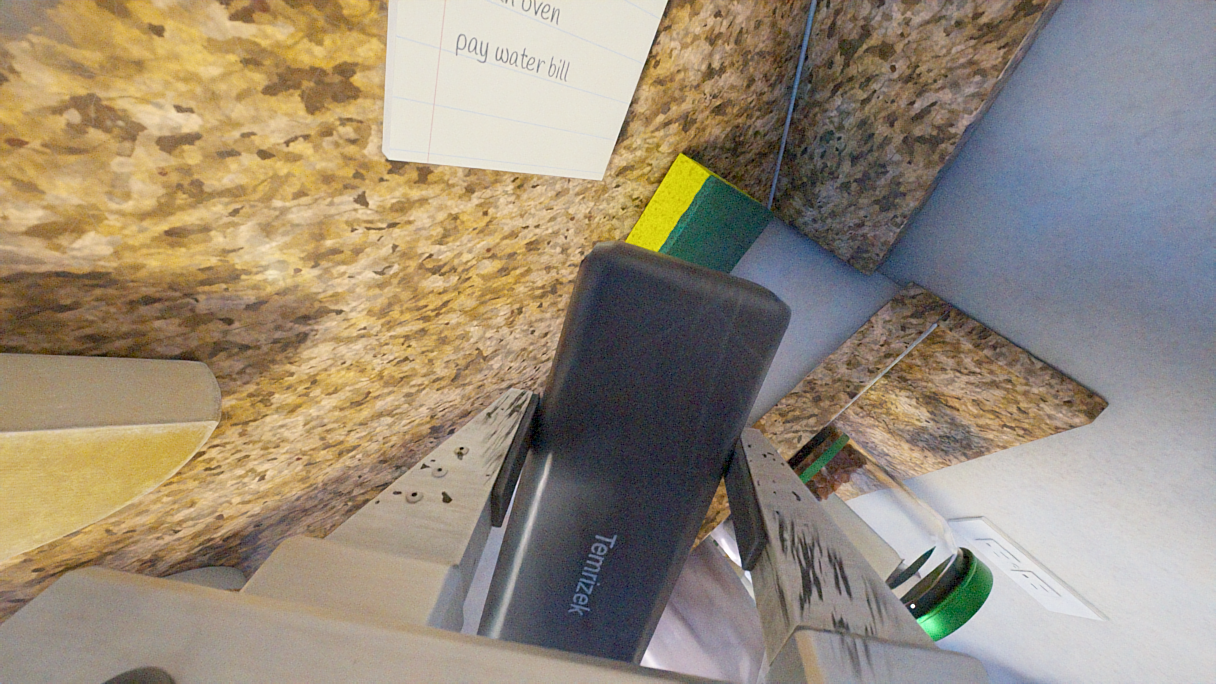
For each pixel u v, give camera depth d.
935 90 0.207
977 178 0.239
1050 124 0.199
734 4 0.194
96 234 0.112
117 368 0.130
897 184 0.255
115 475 0.128
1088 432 0.287
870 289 0.334
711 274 0.087
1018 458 0.353
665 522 0.099
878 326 0.308
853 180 0.278
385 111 0.133
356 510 0.277
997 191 0.235
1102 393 0.262
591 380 0.090
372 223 0.156
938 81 0.204
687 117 0.224
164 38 0.097
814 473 0.300
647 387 0.090
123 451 0.124
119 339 0.131
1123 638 0.396
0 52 0.085
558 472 0.097
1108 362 0.247
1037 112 0.200
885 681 0.056
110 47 0.093
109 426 0.117
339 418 0.212
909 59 0.208
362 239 0.158
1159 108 0.169
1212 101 0.158
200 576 0.218
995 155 0.224
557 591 0.106
